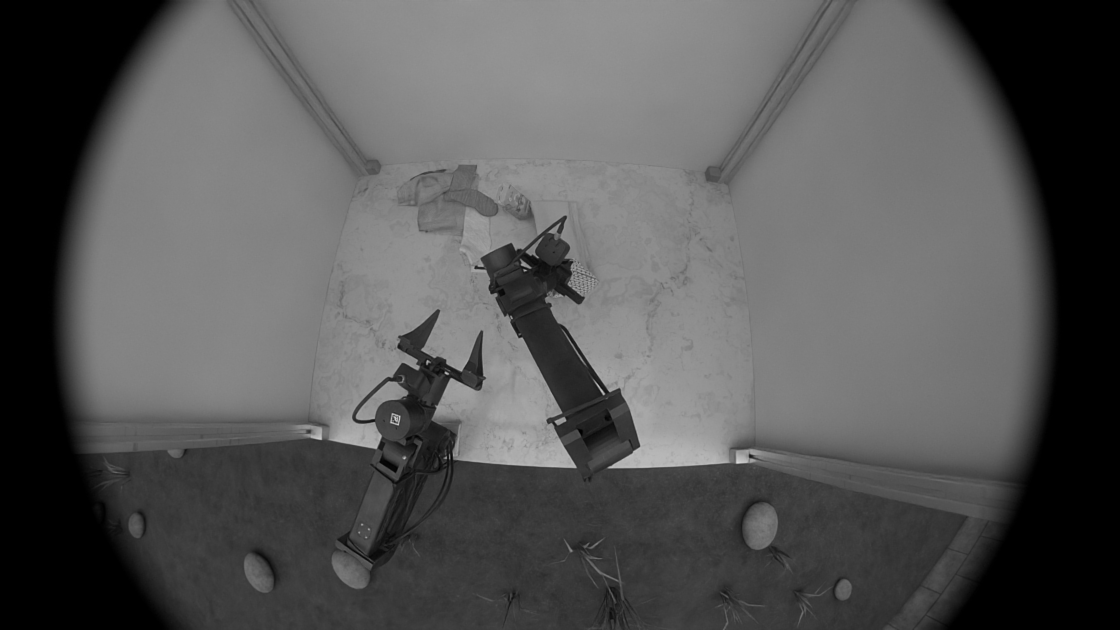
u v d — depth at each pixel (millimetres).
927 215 314
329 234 866
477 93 731
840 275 513
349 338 844
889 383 387
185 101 340
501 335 849
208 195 441
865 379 440
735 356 835
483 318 860
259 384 610
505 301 486
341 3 447
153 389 344
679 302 872
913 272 348
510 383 819
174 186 363
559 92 730
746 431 784
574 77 683
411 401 502
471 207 936
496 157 982
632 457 773
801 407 610
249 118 498
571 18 531
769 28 478
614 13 513
